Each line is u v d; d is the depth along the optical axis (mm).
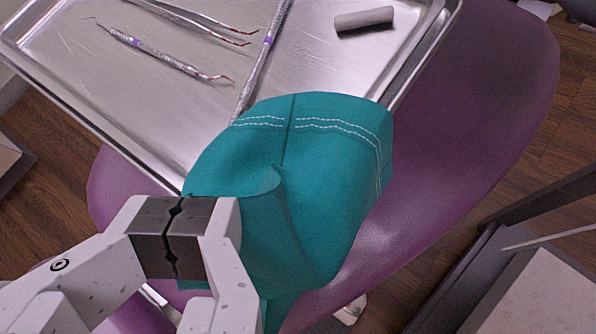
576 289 642
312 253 159
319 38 216
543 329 629
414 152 335
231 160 174
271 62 216
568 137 988
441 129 345
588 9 134
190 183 168
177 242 79
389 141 199
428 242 301
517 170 980
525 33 408
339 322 882
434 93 370
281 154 186
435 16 189
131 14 256
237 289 63
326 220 161
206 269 79
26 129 1386
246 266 143
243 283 64
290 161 185
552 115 1019
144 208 85
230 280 65
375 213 307
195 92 218
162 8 248
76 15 267
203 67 224
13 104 1451
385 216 305
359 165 170
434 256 938
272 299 196
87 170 1256
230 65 221
